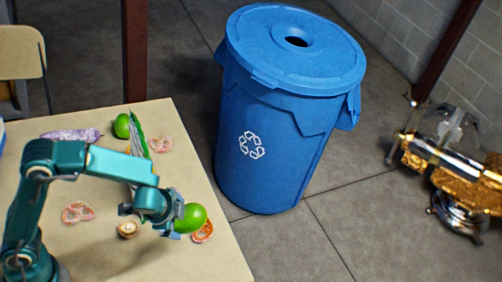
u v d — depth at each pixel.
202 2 3.810
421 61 3.425
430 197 2.550
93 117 1.368
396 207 2.425
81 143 0.688
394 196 2.489
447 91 3.242
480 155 2.986
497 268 2.252
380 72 3.565
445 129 2.238
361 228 2.252
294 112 1.673
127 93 1.884
